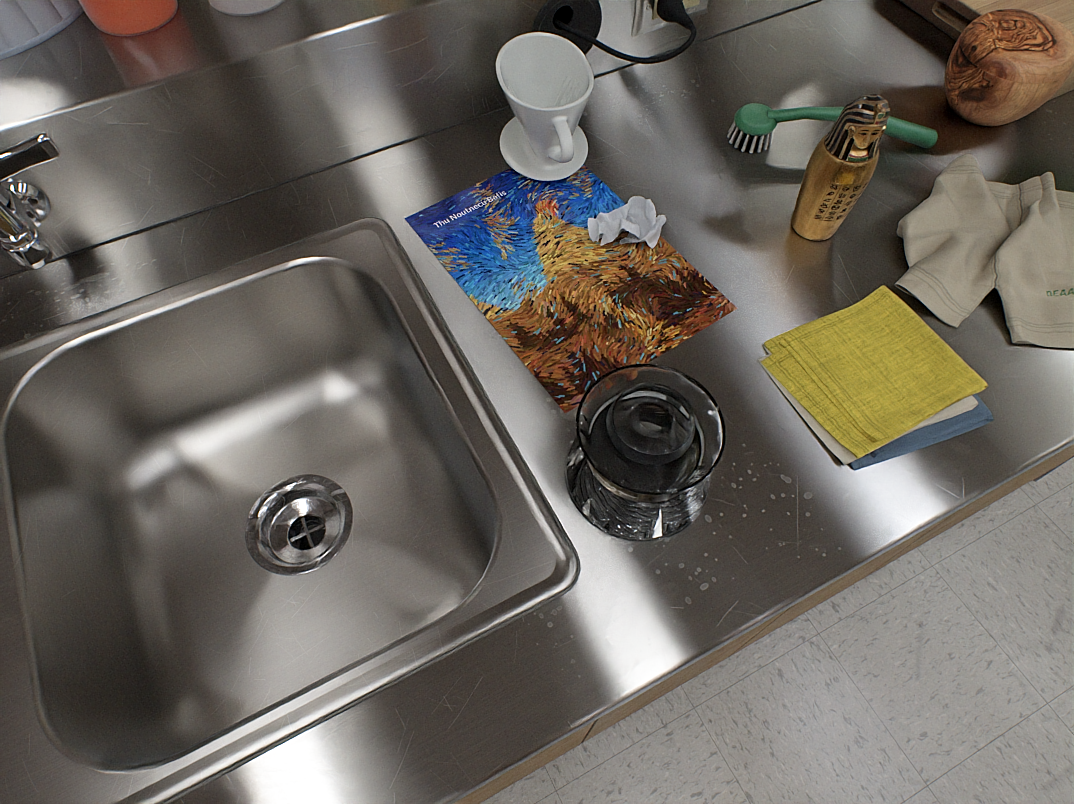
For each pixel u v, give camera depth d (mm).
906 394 614
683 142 805
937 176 772
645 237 702
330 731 493
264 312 745
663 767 1291
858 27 915
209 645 705
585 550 559
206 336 733
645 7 815
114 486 760
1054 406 622
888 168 779
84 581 633
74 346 669
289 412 840
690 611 533
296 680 688
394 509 779
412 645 521
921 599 1443
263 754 486
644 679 509
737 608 534
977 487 583
